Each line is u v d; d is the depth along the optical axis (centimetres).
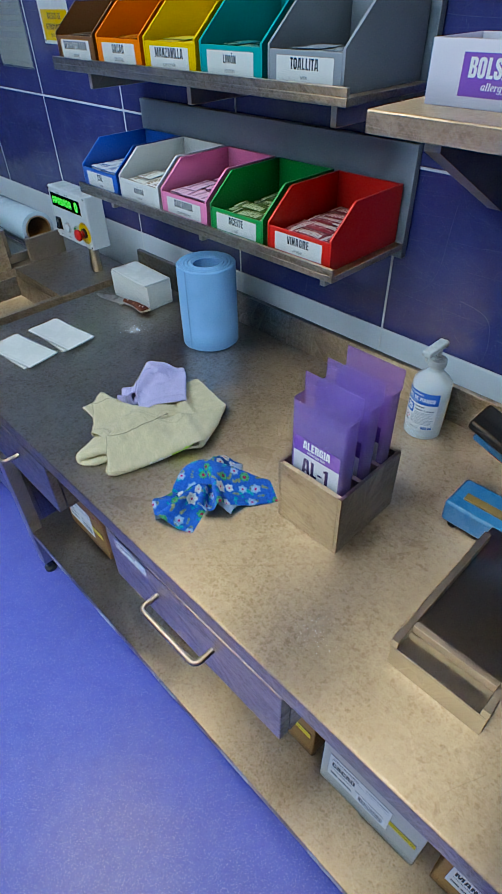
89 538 175.1
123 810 136.0
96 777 141.8
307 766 122.8
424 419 101.3
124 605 155.8
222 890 123.6
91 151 132.6
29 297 175.1
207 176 121.7
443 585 71.9
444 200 95.0
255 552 84.7
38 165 195.2
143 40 98.4
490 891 53.7
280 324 132.0
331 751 110.0
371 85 79.1
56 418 112.3
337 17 87.0
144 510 92.0
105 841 131.1
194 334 129.2
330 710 66.1
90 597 158.1
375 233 97.3
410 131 65.3
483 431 74.7
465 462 99.6
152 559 84.2
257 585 80.1
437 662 65.3
